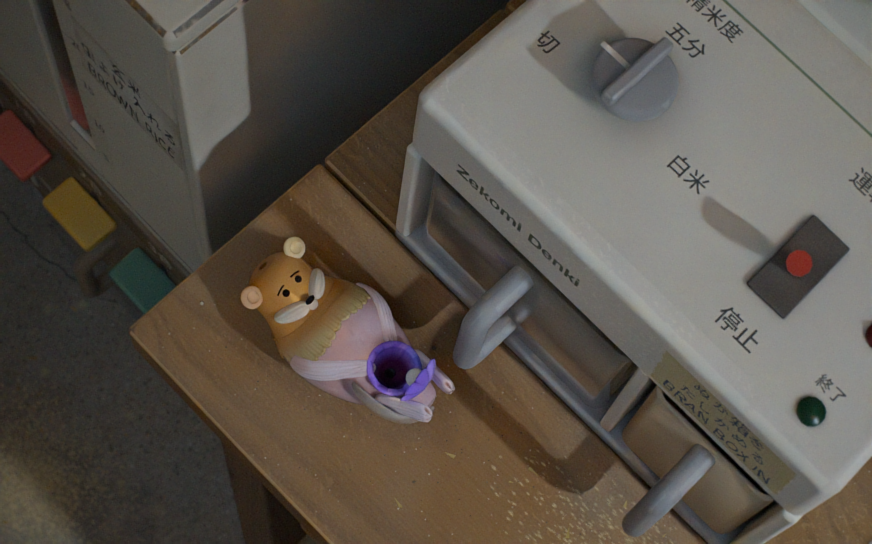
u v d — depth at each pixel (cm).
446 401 90.8
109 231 129.5
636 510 81.2
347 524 88.0
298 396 90.2
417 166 82.1
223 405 89.6
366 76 110.1
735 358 72.1
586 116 75.5
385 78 113.6
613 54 74.3
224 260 92.5
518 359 92.1
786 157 75.7
